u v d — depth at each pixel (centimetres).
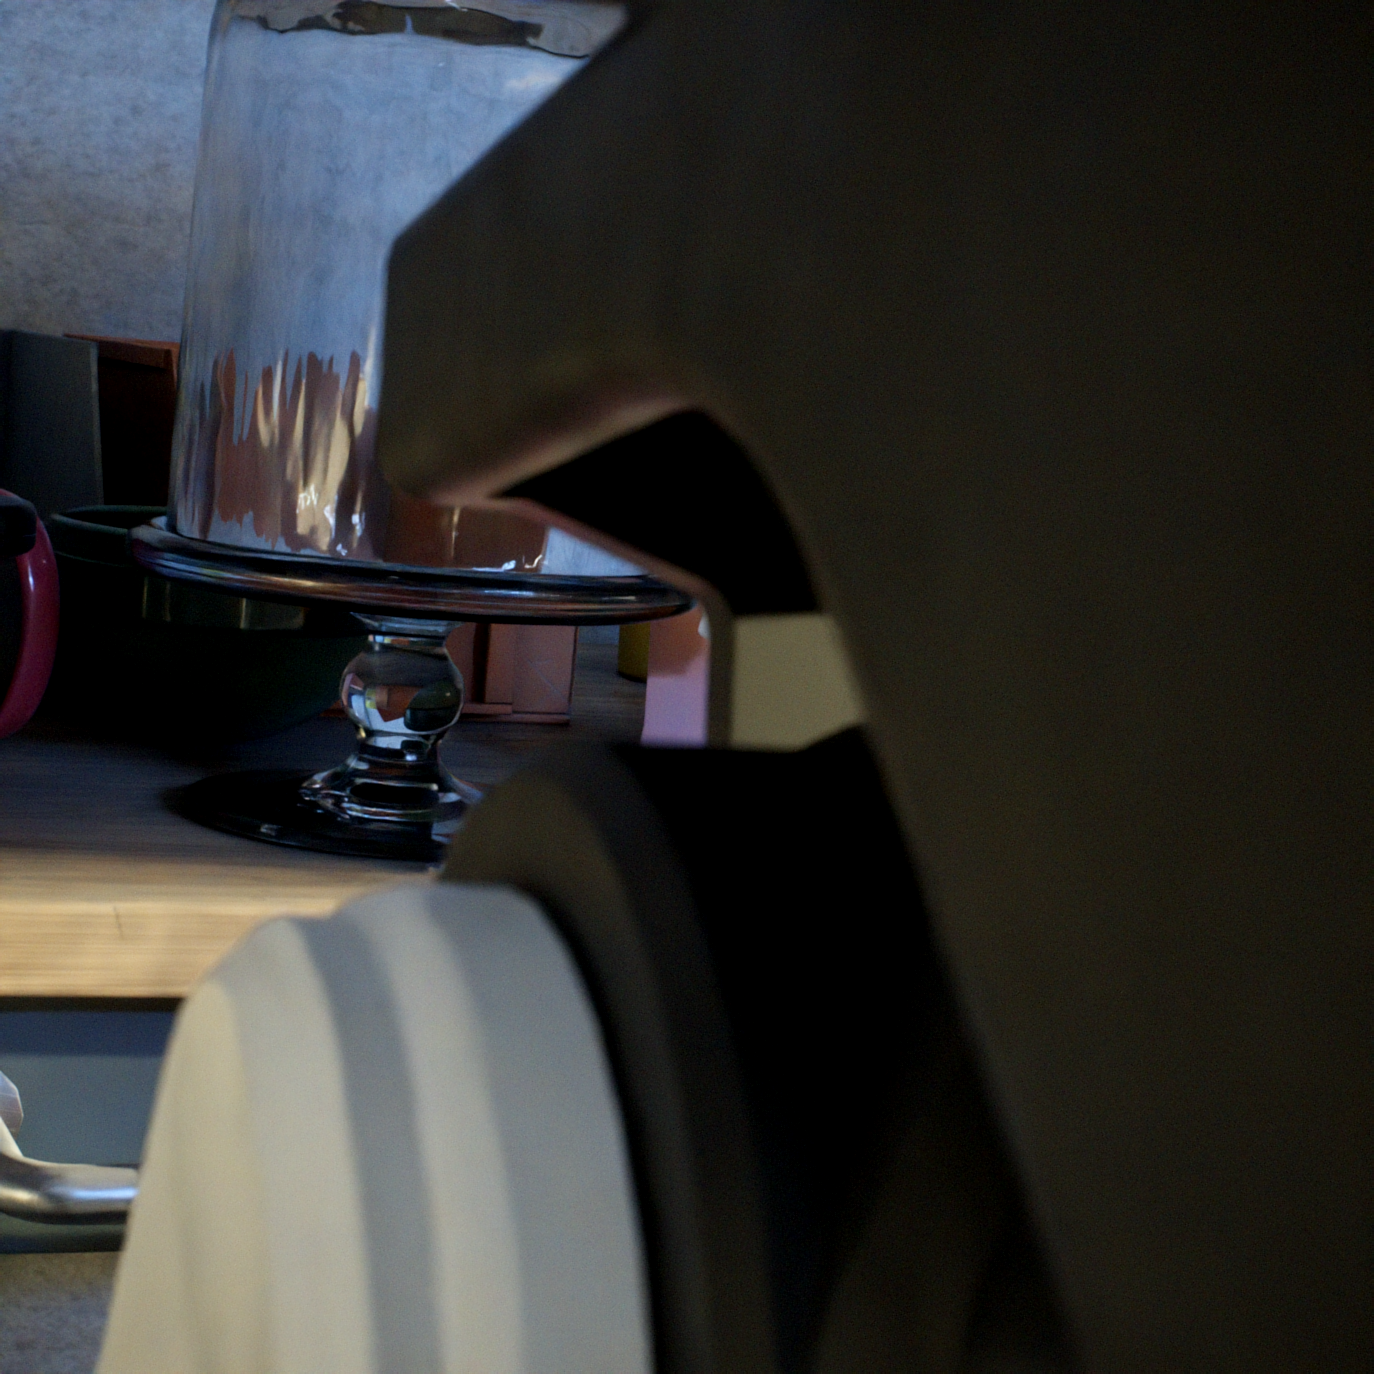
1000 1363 15.1
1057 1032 12.5
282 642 86.5
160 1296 22.2
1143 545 12.0
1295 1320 10.4
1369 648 10.2
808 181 16.4
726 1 18.0
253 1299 17.9
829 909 18.2
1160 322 12.0
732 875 18.3
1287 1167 10.5
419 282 26.7
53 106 120.7
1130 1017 11.9
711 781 19.6
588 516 27.6
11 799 77.5
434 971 18.8
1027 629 13.1
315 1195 17.5
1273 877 10.8
